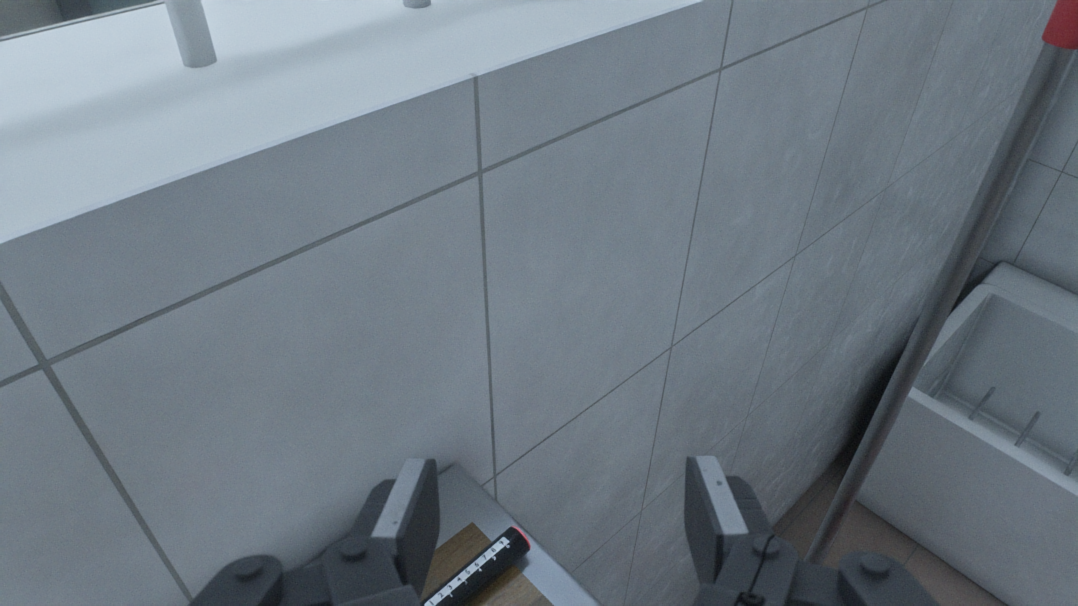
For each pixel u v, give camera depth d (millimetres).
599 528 721
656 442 714
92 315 254
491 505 442
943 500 1277
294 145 278
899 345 1398
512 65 337
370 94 308
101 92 306
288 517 382
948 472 1243
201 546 347
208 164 260
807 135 609
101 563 310
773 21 480
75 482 281
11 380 244
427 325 385
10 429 252
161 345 279
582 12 394
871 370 1319
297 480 373
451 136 332
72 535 292
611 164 431
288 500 376
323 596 132
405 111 307
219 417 317
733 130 515
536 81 353
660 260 533
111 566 314
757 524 152
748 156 551
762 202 611
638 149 443
